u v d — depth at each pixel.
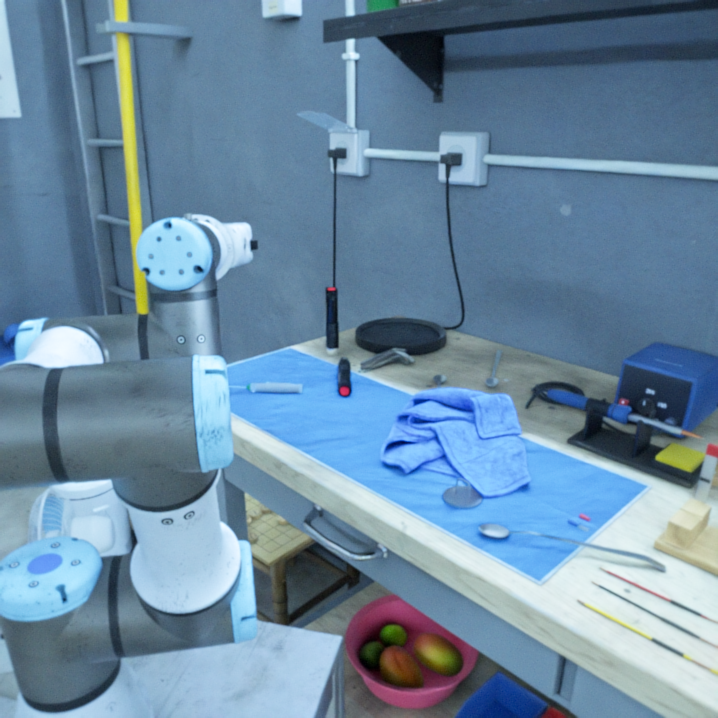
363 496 0.767
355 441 0.895
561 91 1.071
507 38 1.117
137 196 1.840
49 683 0.530
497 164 1.181
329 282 1.638
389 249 1.456
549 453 0.859
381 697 1.194
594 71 1.022
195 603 0.507
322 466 0.834
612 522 0.711
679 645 0.542
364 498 0.763
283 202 1.693
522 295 1.231
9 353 2.405
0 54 2.336
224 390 0.393
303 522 0.886
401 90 1.317
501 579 0.626
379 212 1.450
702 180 0.947
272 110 1.632
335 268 1.525
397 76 1.315
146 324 0.588
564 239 1.137
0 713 0.633
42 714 0.544
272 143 1.665
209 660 0.703
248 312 1.951
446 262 1.346
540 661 0.678
